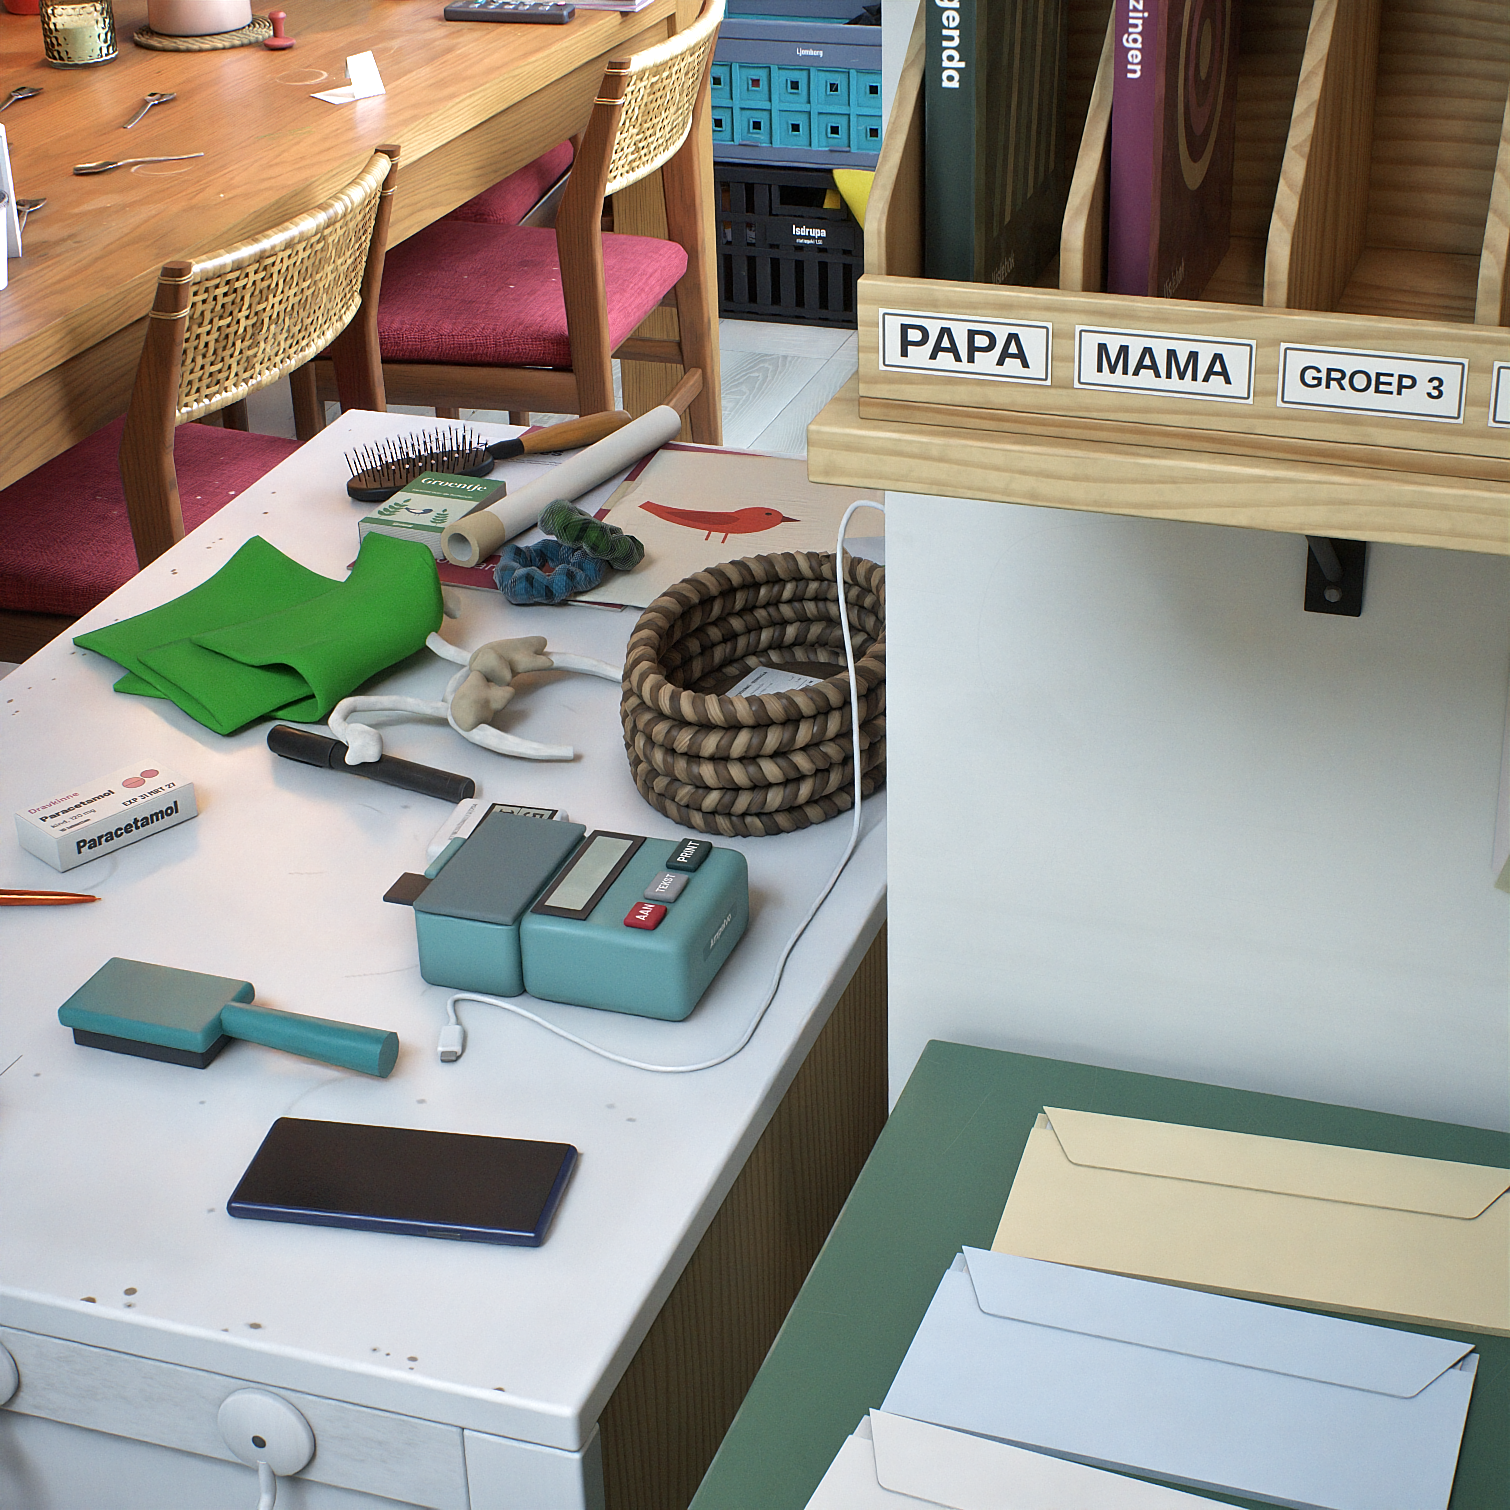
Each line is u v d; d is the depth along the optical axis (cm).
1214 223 106.0
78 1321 123.3
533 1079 137.7
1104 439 94.2
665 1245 125.7
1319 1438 108.3
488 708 167.8
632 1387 123.8
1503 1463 107.4
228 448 312.7
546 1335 120.3
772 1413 111.1
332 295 290.3
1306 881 126.1
